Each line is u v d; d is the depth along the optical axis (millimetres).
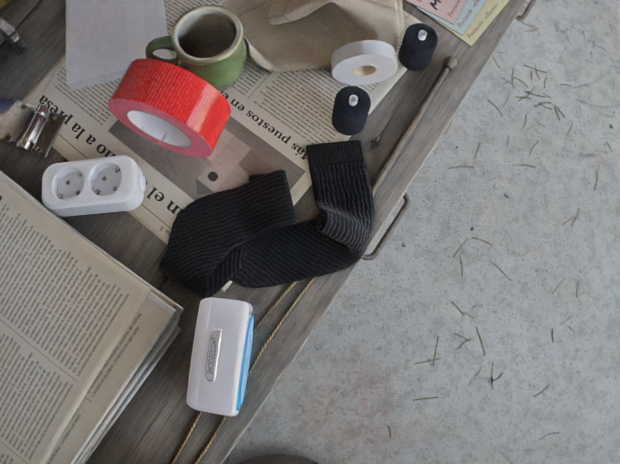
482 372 1513
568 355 1525
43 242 639
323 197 701
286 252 687
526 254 1582
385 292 1552
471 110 1667
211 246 680
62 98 728
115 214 697
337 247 688
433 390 1501
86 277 632
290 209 686
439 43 756
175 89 598
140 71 606
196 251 676
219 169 711
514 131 1658
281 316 677
